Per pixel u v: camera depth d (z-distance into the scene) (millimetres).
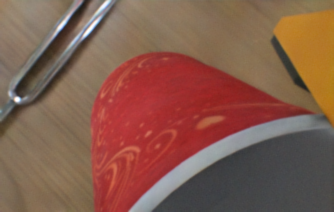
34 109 274
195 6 253
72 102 268
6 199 275
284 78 239
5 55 281
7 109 274
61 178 267
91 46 268
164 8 258
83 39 266
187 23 254
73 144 266
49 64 274
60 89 271
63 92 270
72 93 269
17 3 282
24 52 278
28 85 276
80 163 265
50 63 274
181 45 254
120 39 263
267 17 243
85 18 270
